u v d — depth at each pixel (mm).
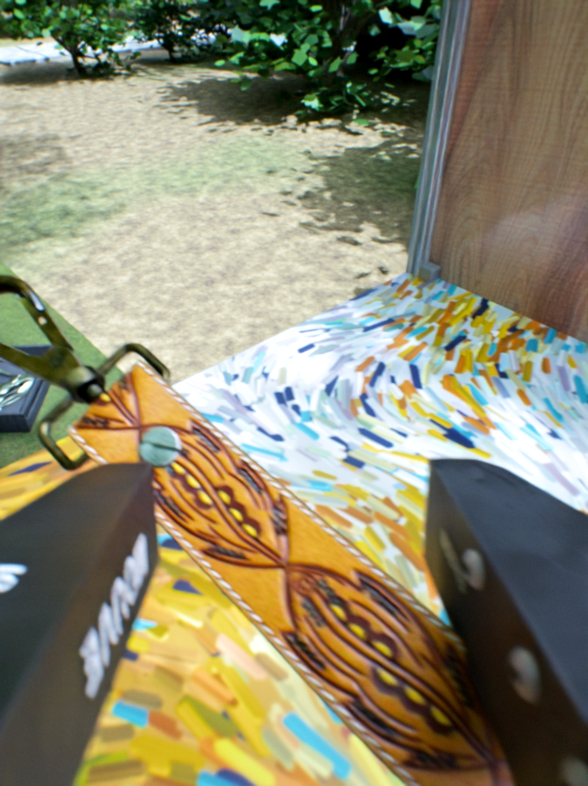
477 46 542
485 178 595
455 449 468
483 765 95
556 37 487
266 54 4182
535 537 91
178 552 390
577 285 568
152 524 122
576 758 60
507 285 630
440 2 3116
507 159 568
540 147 538
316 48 4185
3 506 422
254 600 112
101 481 113
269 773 287
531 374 547
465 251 653
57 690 71
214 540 121
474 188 609
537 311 615
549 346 584
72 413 1830
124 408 132
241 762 291
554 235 564
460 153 604
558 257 571
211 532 122
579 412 504
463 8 529
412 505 422
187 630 347
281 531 118
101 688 88
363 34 5334
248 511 122
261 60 4308
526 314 627
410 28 3217
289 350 579
